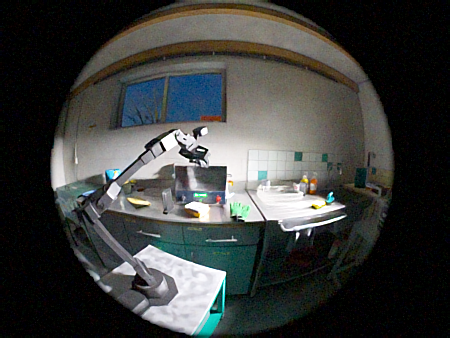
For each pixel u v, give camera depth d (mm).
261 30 815
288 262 988
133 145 1213
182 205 864
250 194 1131
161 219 661
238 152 1248
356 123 1230
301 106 1204
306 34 671
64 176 1204
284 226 685
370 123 1049
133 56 1007
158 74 1254
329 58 897
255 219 686
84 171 1223
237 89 1175
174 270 478
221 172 831
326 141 1253
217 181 837
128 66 1074
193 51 1078
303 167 1273
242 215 710
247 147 1244
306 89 1179
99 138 1184
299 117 1218
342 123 1230
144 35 735
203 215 734
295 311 499
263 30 809
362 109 1159
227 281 755
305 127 1231
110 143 1199
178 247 708
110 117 1169
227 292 776
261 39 963
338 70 1042
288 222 682
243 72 1153
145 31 676
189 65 1172
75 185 956
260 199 1015
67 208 701
